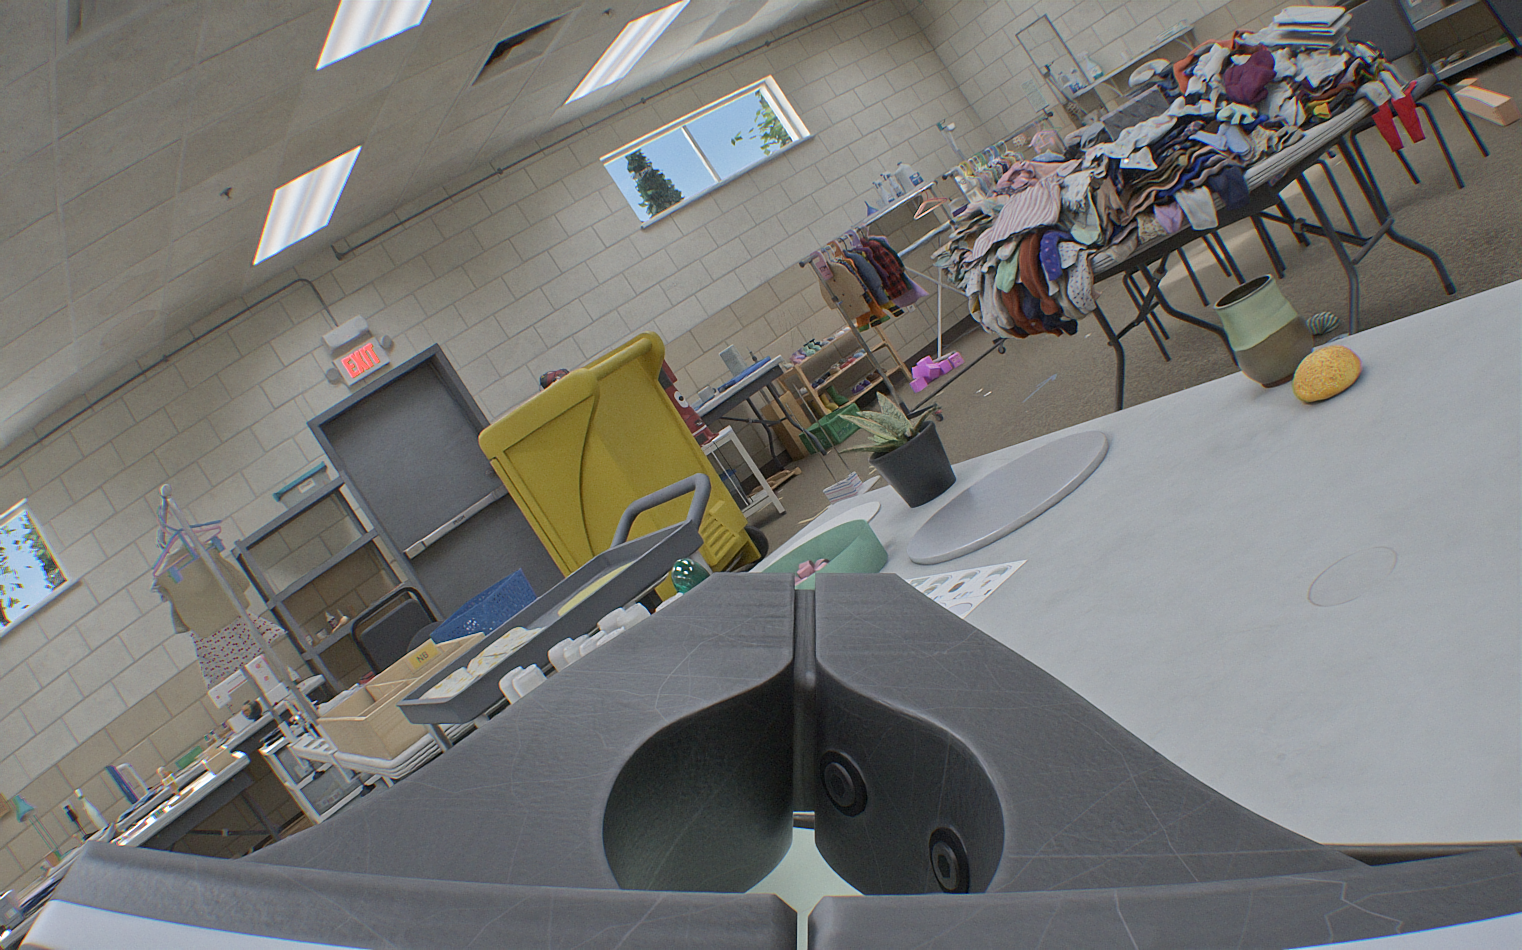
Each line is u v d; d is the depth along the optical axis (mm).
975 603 1163
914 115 10297
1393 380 1000
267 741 5119
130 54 3473
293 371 7401
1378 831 504
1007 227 3190
